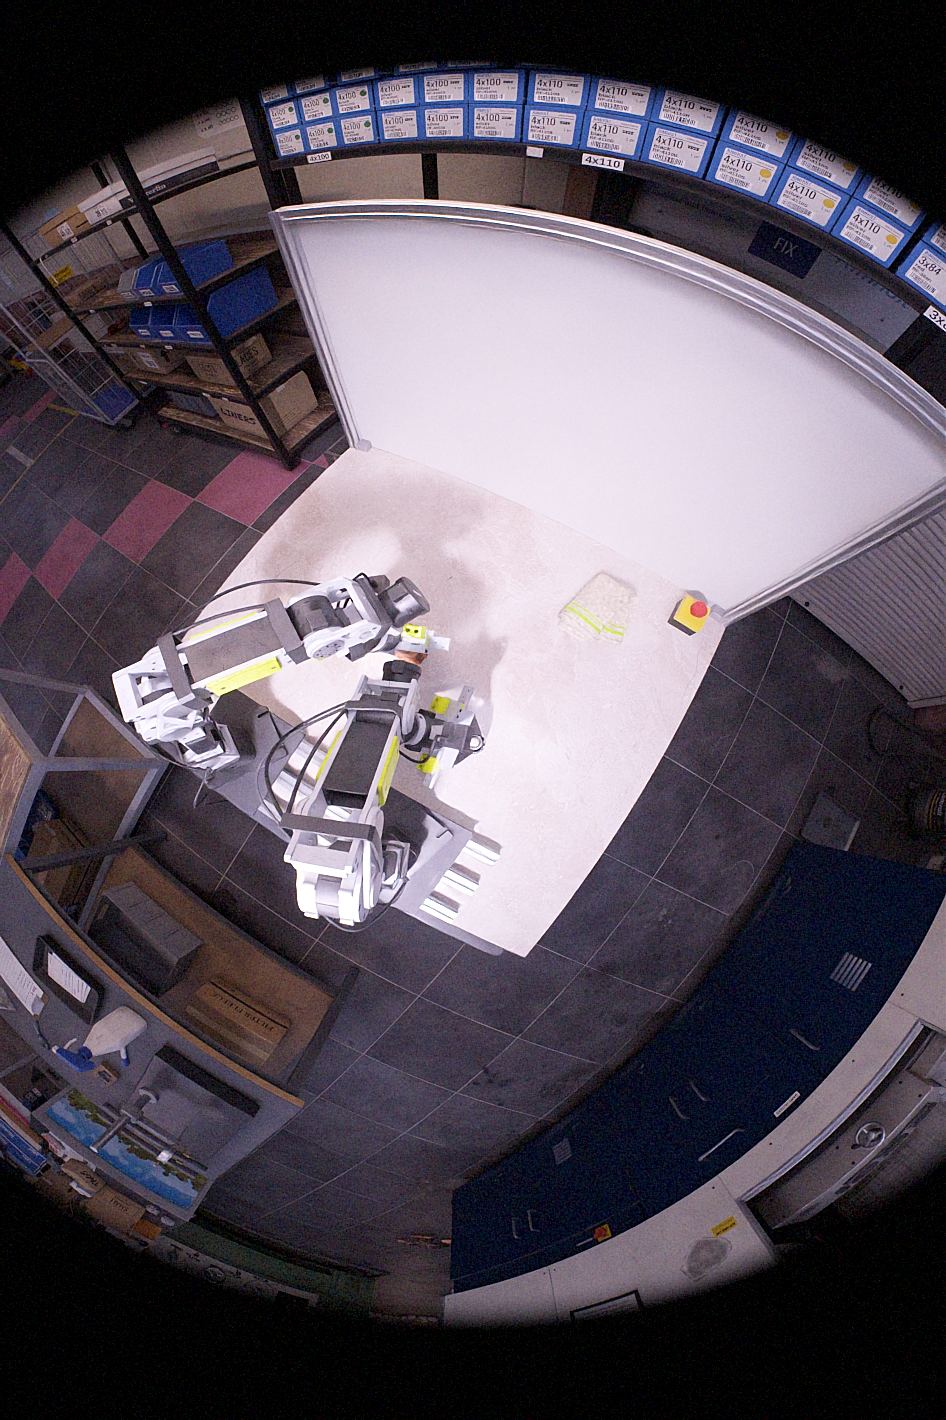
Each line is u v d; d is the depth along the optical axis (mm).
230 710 788
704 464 522
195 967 1117
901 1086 334
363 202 251
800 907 1131
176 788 1487
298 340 1271
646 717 825
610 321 363
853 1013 626
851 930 856
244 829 1464
